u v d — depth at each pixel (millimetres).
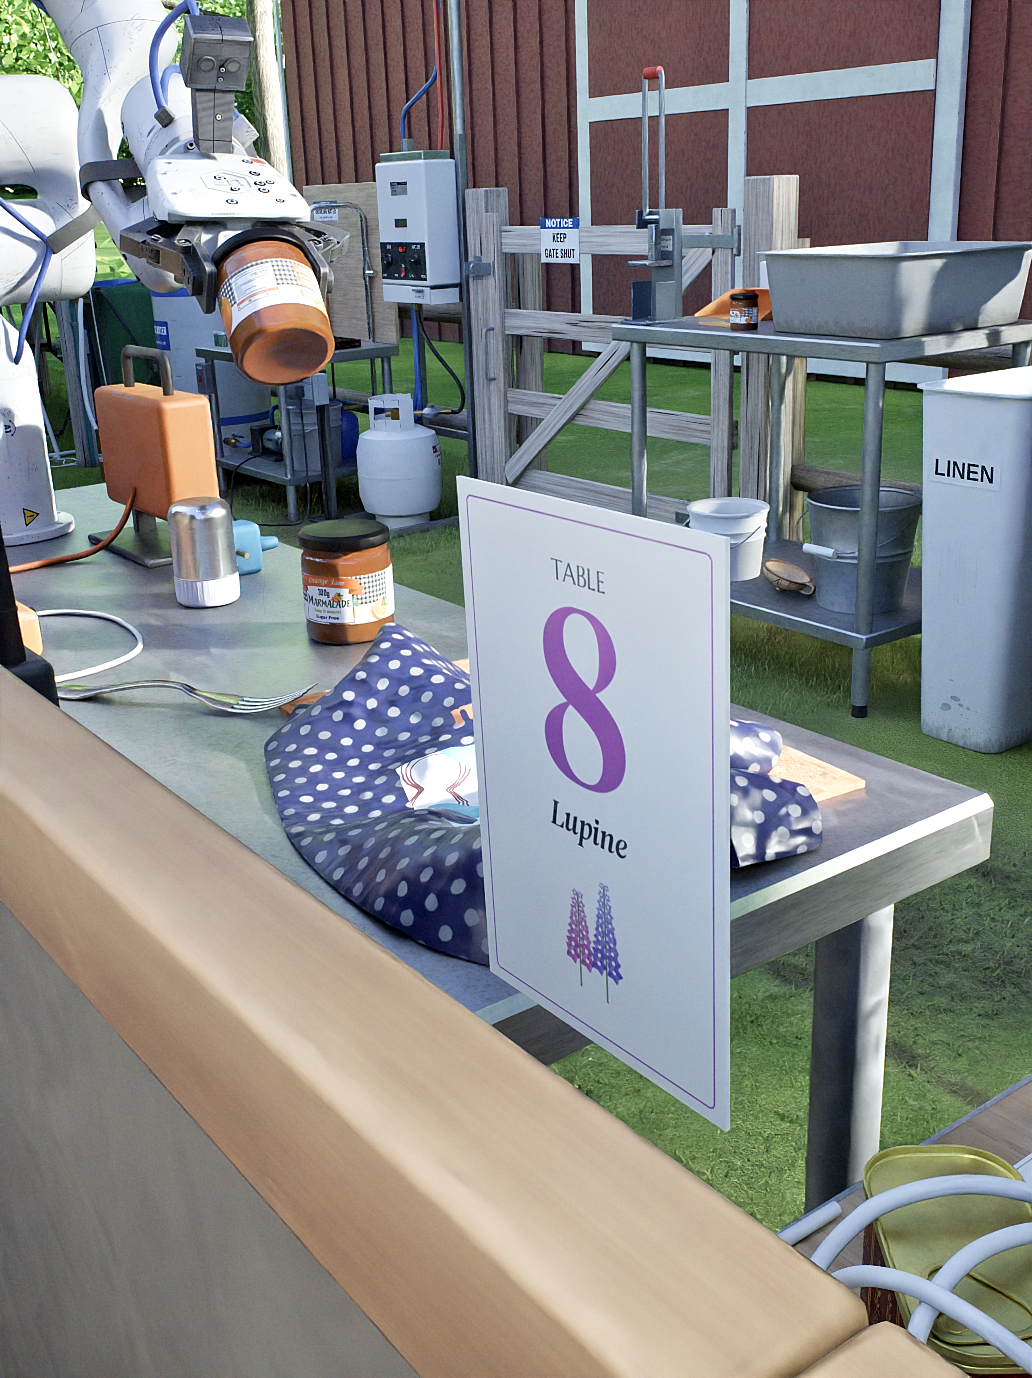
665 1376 82
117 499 1349
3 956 216
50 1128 217
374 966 127
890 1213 497
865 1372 82
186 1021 135
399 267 5081
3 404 1336
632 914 358
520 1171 100
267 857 695
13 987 216
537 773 377
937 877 718
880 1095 797
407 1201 103
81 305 6394
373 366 5656
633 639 330
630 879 355
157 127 1029
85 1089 194
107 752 180
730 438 4110
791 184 3819
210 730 865
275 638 1042
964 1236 485
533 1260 92
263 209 951
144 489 1286
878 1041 778
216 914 138
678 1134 1842
